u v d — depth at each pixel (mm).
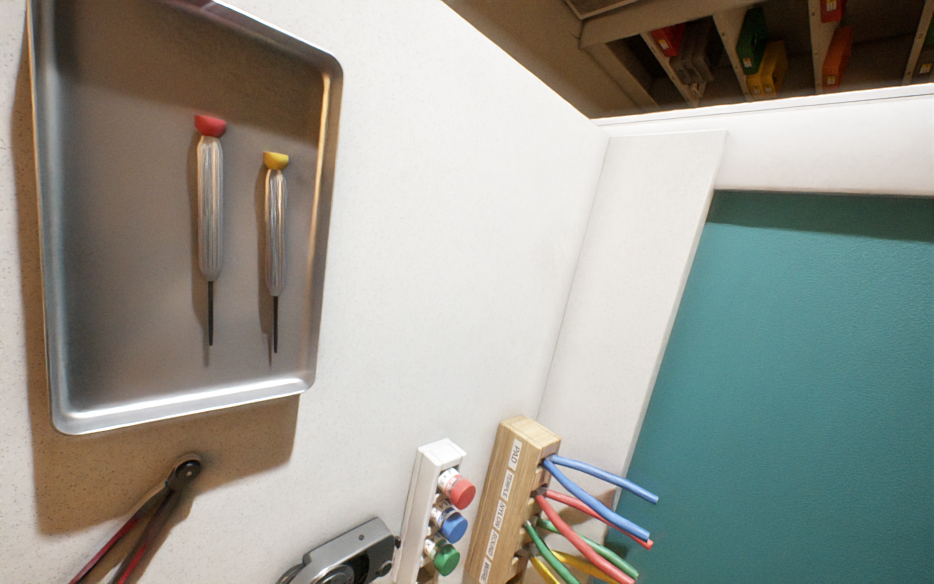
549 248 349
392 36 197
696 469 321
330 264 207
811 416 270
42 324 137
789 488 277
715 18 1355
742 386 300
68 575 161
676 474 332
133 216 144
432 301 266
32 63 109
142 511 169
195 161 152
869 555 247
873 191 246
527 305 348
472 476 360
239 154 162
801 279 277
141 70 135
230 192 163
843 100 292
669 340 341
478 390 331
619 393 352
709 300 319
